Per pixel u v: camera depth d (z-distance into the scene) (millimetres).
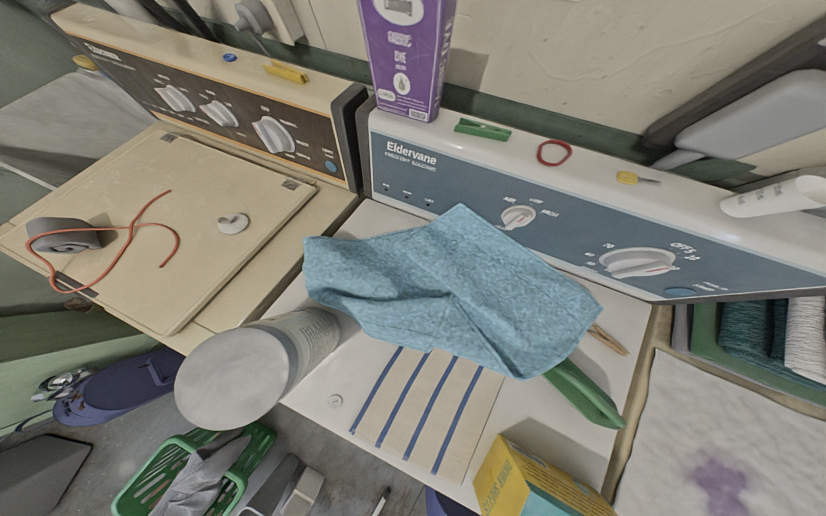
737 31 145
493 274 338
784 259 186
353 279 280
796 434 277
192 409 172
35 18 526
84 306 880
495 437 269
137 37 284
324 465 943
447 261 330
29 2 479
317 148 320
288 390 193
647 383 301
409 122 227
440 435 265
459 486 253
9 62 530
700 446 273
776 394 295
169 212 364
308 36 279
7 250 339
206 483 737
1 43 510
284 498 906
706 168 233
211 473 709
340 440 974
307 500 824
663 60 171
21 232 352
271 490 786
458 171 248
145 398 823
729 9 138
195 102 344
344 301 269
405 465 260
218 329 316
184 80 306
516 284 330
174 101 340
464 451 260
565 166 205
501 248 347
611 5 155
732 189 241
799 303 237
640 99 202
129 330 906
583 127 245
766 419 284
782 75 134
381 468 938
